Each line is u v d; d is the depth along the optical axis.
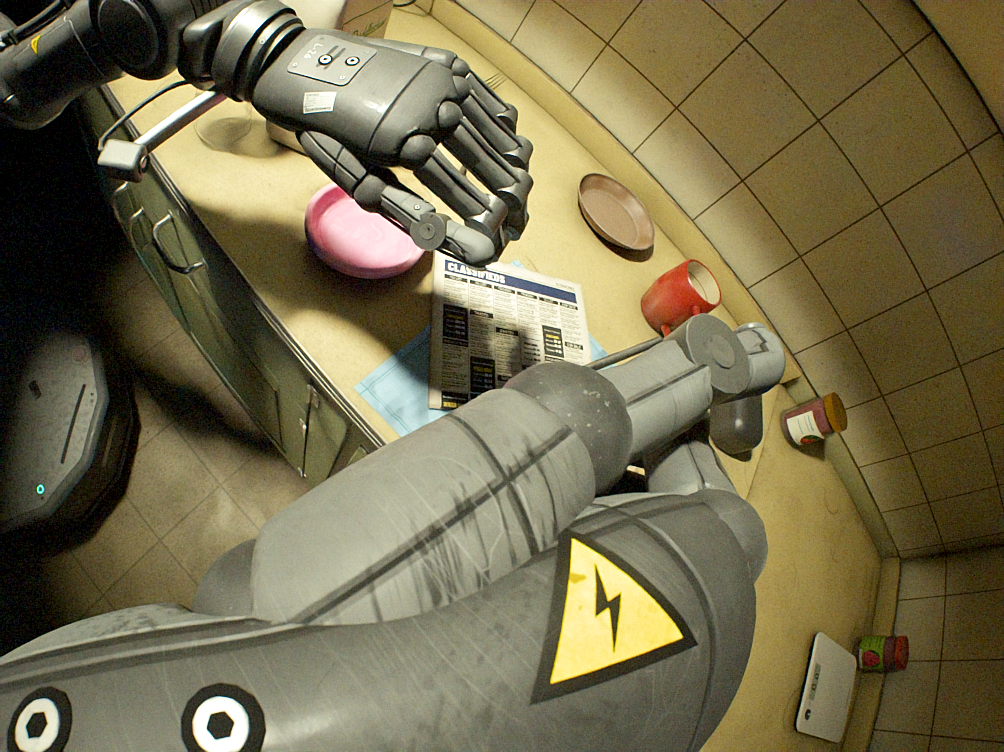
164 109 0.340
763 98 0.455
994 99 0.235
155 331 1.015
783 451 0.641
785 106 0.443
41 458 0.595
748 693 0.440
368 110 0.176
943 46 0.261
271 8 0.155
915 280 0.454
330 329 0.362
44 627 0.622
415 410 0.374
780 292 0.621
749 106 0.475
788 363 0.670
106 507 0.815
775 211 0.548
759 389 0.097
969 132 0.297
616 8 0.482
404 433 0.362
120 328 0.961
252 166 0.374
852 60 0.346
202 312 0.634
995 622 0.431
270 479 1.061
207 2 0.146
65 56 0.147
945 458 0.545
